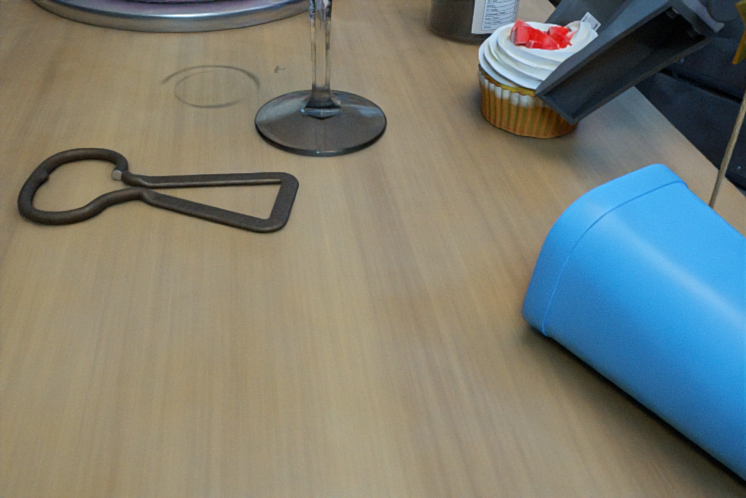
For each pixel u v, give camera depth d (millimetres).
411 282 286
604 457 224
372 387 243
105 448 219
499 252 304
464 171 354
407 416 233
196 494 208
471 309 275
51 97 399
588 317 229
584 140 384
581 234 223
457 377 248
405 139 377
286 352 254
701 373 202
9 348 250
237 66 440
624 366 224
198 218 315
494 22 472
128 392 237
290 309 271
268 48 464
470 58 464
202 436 224
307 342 258
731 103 1631
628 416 237
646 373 218
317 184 340
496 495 212
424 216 323
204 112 392
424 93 421
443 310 274
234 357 251
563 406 239
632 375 223
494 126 392
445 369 250
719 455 209
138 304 270
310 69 441
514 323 270
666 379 212
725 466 223
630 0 1808
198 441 223
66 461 215
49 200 321
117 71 428
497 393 243
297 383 243
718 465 223
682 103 1724
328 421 231
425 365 251
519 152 371
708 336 201
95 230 305
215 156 356
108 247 296
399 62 454
